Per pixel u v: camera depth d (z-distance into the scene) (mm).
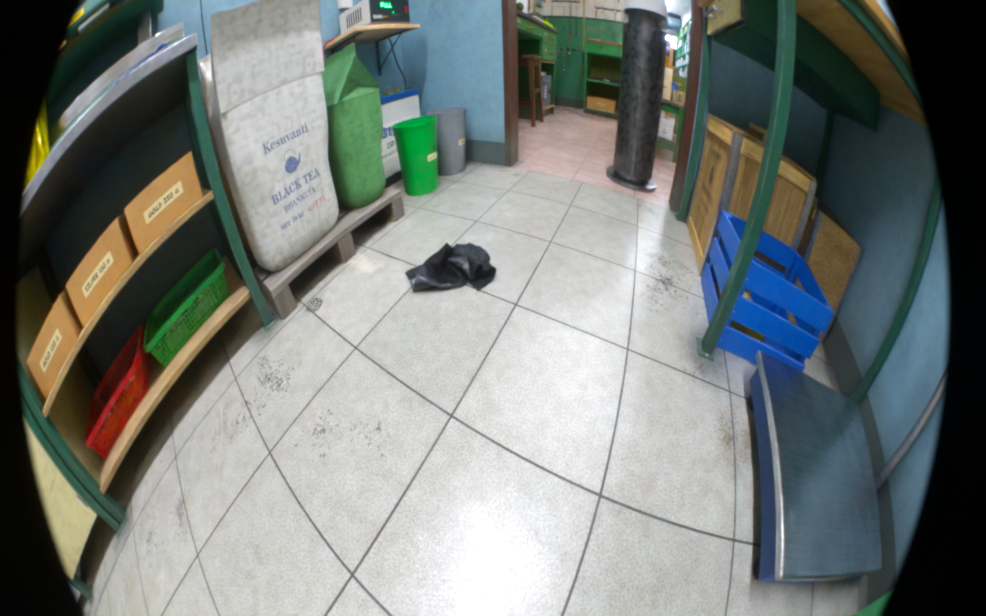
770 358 372
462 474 424
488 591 299
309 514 358
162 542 193
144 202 259
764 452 294
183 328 457
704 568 248
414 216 1087
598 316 652
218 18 258
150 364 402
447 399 525
